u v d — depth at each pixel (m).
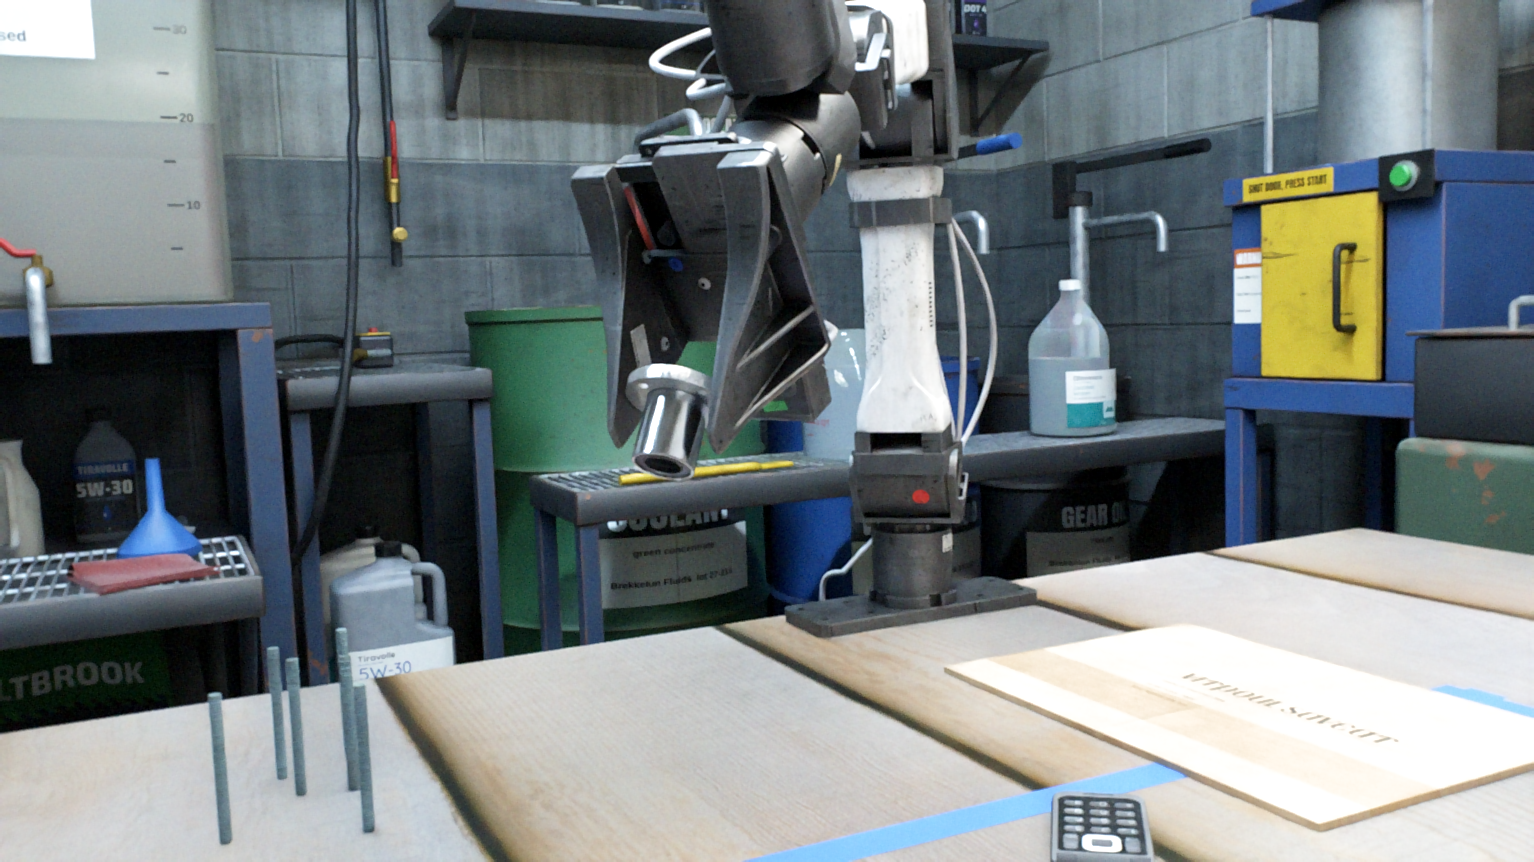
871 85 0.646
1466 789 0.601
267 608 1.874
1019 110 3.170
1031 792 0.617
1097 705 0.733
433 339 2.669
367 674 2.146
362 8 2.561
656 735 0.723
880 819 0.591
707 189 0.545
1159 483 2.824
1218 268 2.623
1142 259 2.820
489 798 0.636
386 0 2.580
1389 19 1.851
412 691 0.829
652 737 0.720
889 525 0.976
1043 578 1.100
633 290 0.567
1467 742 0.651
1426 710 0.703
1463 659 0.812
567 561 2.255
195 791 0.661
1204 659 0.819
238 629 2.468
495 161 2.705
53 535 2.311
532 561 2.283
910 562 0.961
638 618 2.260
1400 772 0.614
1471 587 1.007
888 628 0.947
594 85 2.786
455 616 2.730
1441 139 1.843
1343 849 0.541
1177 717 0.707
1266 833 0.560
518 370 2.255
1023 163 3.171
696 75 0.654
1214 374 2.655
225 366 2.424
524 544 2.290
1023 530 2.728
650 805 0.619
